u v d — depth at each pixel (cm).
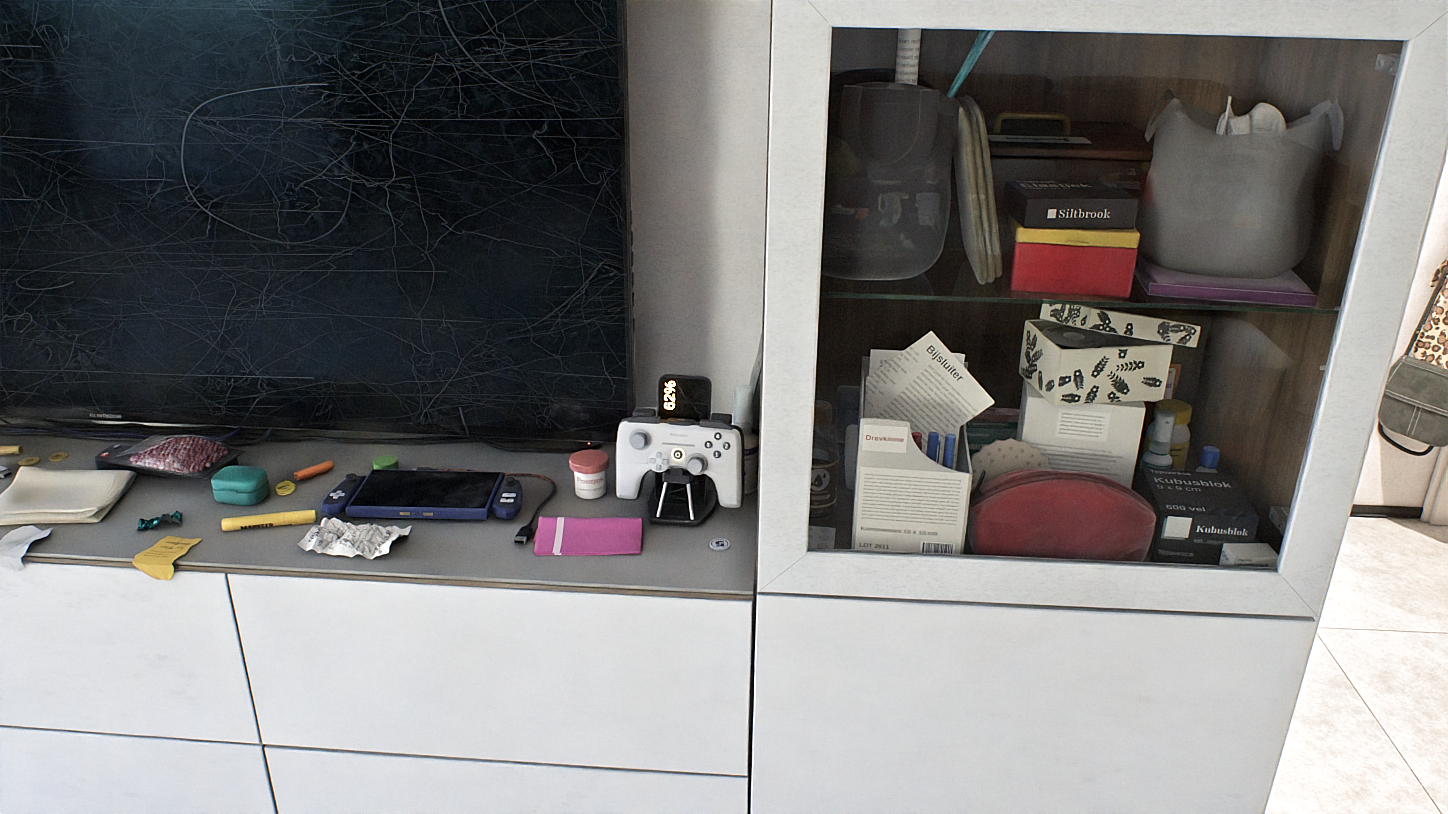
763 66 137.5
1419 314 266.2
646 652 123.8
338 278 137.4
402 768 133.6
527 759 131.5
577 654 124.6
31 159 134.1
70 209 136.3
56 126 132.1
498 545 128.1
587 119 127.1
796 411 110.3
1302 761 204.1
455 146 129.5
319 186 132.7
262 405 145.6
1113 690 121.0
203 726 133.4
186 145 131.9
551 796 133.6
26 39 128.1
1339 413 106.0
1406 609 249.9
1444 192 254.1
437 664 126.7
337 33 125.2
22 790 140.5
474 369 141.1
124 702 132.9
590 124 127.3
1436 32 91.6
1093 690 121.2
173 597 125.8
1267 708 120.5
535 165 129.7
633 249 148.5
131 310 141.4
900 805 129.9
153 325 142.0
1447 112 94.1
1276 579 114.0
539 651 124.8
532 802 134.2
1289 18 92.1
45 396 147.6
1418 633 241.3
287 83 127.9
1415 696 221.4
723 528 132.1
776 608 119.9
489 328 138.6
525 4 122.4
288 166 132.0
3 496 134.2
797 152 99.9
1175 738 123.1
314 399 144.6
